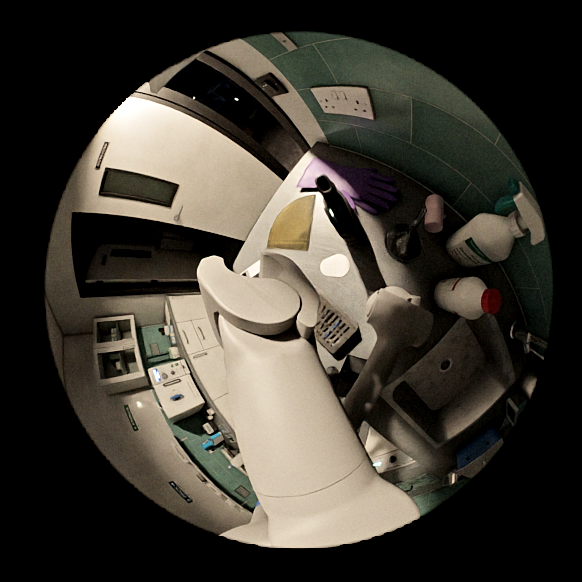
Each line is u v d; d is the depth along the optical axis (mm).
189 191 806
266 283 100
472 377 244
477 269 180
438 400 319
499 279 135
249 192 1209
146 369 970
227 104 1407
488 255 102
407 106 68
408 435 240
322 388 61
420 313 178
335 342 376
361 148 278
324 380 67
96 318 548
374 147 241
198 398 885
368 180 291
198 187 837
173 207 795
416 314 179
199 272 98
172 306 1367
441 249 235
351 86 83
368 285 333
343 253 360
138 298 1059
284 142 1532
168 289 1376
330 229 374
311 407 50
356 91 90
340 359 370
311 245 404
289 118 290
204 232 2565
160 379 754
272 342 77
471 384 233
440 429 213
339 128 241
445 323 233
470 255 150
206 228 1178
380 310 202
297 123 304
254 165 1007
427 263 257
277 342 77
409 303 194
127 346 768
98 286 550
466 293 127
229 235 1440
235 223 1381
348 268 354
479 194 96
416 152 160
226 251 2107
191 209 933
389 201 286
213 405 907
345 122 206
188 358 1088
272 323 73
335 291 375
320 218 387
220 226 1279
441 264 238
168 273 1471
